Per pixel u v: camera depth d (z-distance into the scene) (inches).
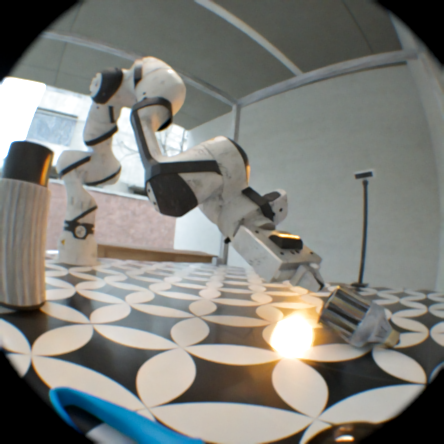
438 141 42.63
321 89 93.83
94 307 12.86
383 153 72.25
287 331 13.23
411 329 10.77
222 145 15.24
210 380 7.29
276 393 6.48
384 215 70.64
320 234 88.88
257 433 4.26
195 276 32.22
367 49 62.92
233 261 120.32
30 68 70.70
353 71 79.94
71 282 17.11
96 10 49.65
